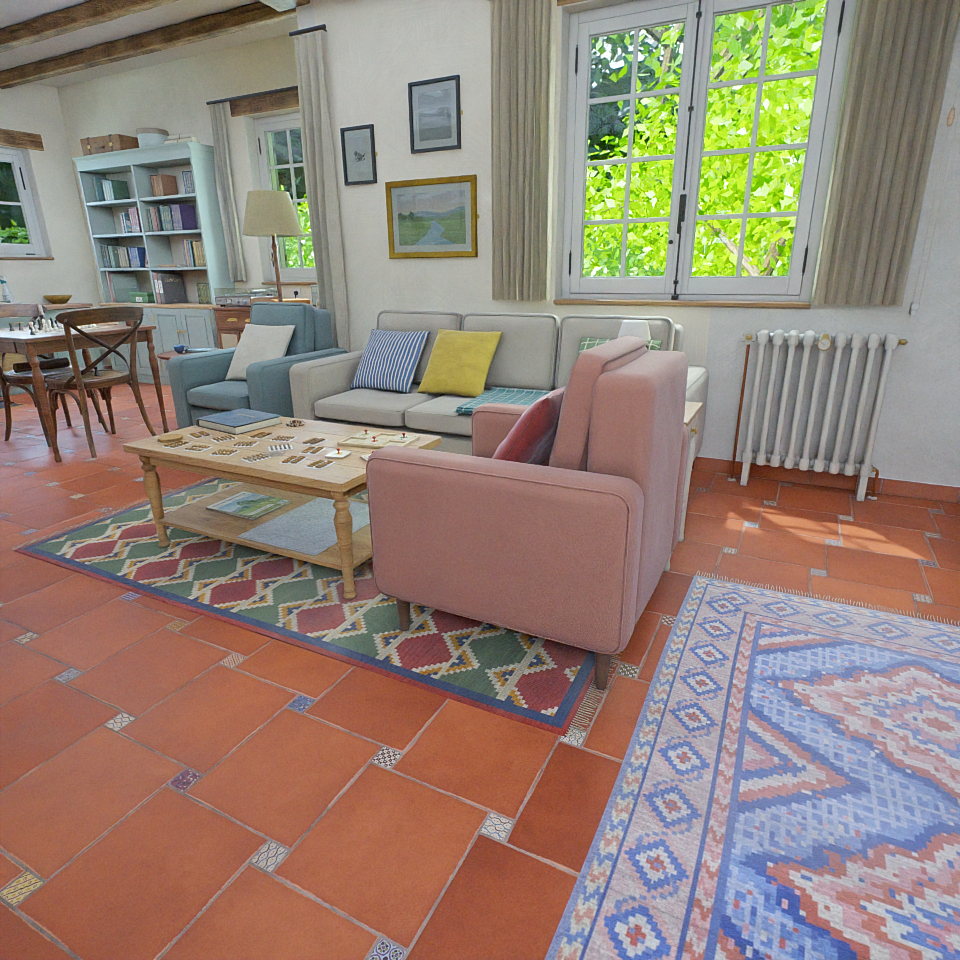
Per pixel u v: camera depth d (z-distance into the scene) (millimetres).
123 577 2313
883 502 2947
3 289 5845
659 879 1154
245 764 1441
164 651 1871
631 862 1188
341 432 2542
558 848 1224
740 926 1071
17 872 1190
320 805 1329
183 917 1103
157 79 5483
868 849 1207
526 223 3379
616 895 1126
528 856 1208
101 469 3586
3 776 1417
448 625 1977
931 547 2478
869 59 2525
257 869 1190
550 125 3162
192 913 1110
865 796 1327
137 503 3057
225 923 1092
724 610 2041
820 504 2929
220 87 5204
